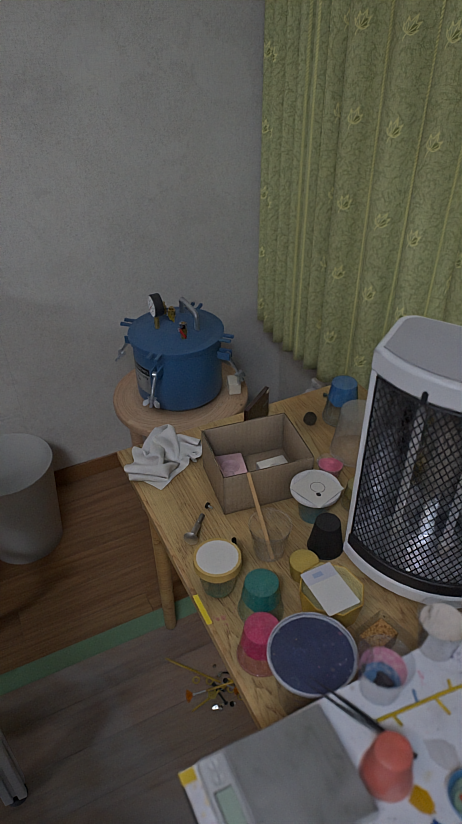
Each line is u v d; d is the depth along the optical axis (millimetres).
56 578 1574
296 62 1279
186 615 1478
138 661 1385
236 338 1847
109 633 1443
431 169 1021
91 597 1526
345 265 1344
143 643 1421
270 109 1432
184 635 1436
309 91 1272
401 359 692
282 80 1345
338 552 937
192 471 1100
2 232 1378
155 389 1397
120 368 1721
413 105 1052
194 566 856
